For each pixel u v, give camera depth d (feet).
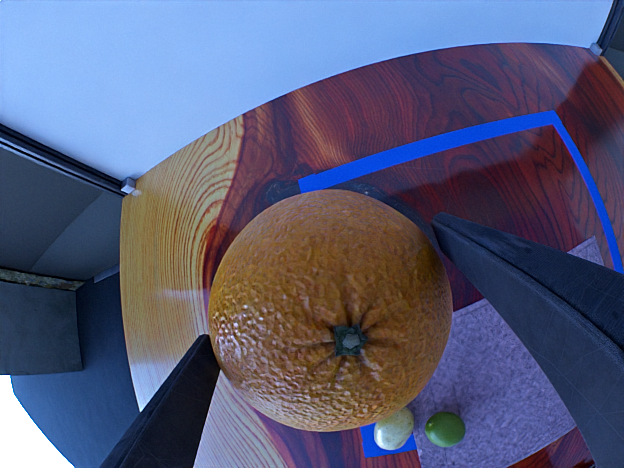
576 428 0.639
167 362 1.698
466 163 1.268
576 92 0.962
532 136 1.121
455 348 1.104
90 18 0.650
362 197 0.197
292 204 0.194
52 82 0.872
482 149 1.243
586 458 0.479
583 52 0.876
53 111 1.083
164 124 1.758
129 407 5.603
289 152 1.679
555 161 1.040
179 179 2.019
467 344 1.085
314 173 1.581
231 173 1.816
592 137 0.903
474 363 1.048
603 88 0.804
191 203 1.899
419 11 1.118
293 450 1.263
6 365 3.620
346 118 1.589
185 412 0.168
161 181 2.113
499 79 1.248
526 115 1.148
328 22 1.223
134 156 1.973
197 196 1.891
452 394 1.050
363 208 0.175
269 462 1.288
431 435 0.899
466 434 0.956
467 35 1.272
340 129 1.586
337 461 1.166
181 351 1.668
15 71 0.569
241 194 1.741
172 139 1.958
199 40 1.155
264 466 1.290
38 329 5.485
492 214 1.170
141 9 0.782
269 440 1.325
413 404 1.110
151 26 0.924
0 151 1.447
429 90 1.426
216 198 1.815
